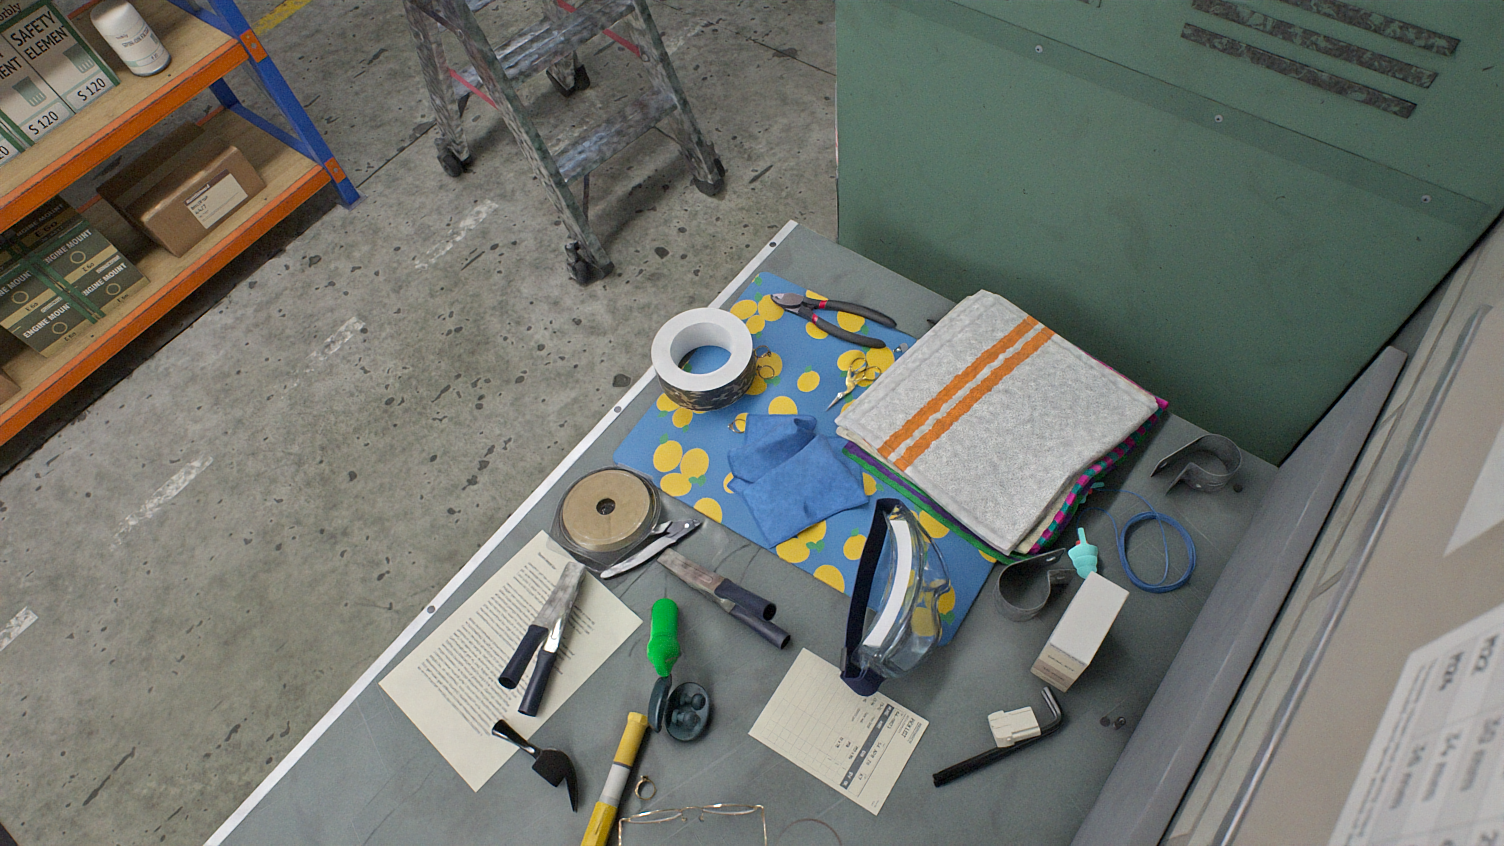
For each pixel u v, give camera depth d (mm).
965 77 998
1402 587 415
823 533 1005
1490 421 434
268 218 2398
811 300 1149
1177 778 637
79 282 2158
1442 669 322
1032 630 939
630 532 997
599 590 994
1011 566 938
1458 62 690
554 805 887
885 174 1204
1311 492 740
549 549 1022
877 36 1031
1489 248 746
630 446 1077
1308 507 729
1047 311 1210
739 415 1087
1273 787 420
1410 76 715
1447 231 793
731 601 913
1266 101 806
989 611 952
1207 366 1102
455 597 1003
